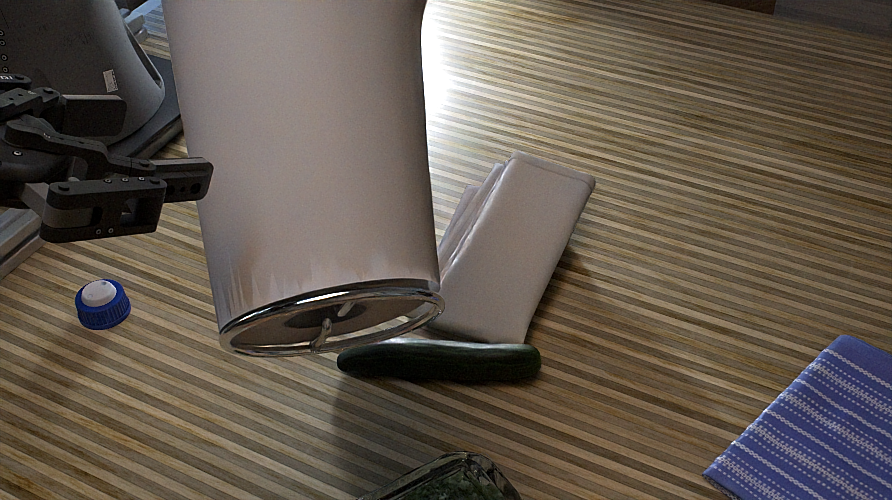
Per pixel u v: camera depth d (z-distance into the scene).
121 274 1.143
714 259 1.129
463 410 0.983
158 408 0.997
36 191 0.458
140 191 0.478
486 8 1.563
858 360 0.993
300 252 0.563
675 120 1.328
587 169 1.257
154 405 1.000
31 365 1.045
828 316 1.059
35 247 1.173
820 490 0.891
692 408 0.976
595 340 1.045
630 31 1.498
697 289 1.095
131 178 0.485
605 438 0.953
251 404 0.997
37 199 0.457
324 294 0.557
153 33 1.540
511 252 1.080
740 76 1.400
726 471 0.905
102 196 0.463
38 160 0.471
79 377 1.031
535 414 0.977
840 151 1.267
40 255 1.171
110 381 1.025
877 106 1.336
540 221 1.099
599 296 1.092
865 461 0.911
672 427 0.960
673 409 0.976
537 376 1.012
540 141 1.303
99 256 1.167
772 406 0.960
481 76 1.421
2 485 0.936
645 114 1.340
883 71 1.397
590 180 1.128
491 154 1.286
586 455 0.939
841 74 1.395
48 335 1.076
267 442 0.962
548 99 1.374
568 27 1.513
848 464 0.910
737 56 1.438
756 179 1.232
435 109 1.365
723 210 1.191
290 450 0.955
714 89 1.378
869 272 1.106
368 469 0.936
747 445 0.928
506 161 1.180
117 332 1.076
